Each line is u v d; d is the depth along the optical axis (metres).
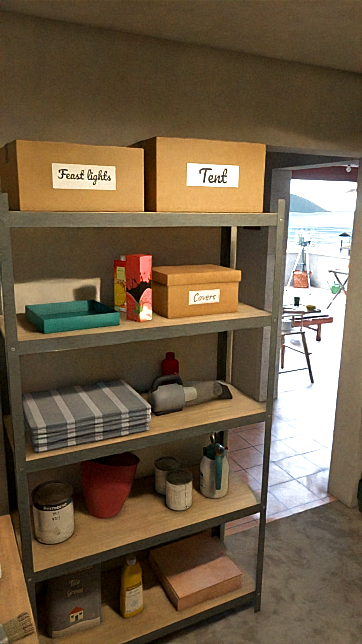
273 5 1.523
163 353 2.134
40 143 1.395
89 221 1.465
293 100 2.142
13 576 1.197
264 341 4.395
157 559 2.225
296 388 4.882
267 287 4.277
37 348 1.480
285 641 2.034
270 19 1.635
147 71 1.835
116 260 1.843
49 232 1.806
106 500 1.885
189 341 2.179
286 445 3.707
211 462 2.040
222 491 2.065
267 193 4.117
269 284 4.279
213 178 1.657
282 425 4.047
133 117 1.850
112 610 2.030
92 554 1.732
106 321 1.628
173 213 1.580
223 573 2.145
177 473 2.030
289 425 4.049
